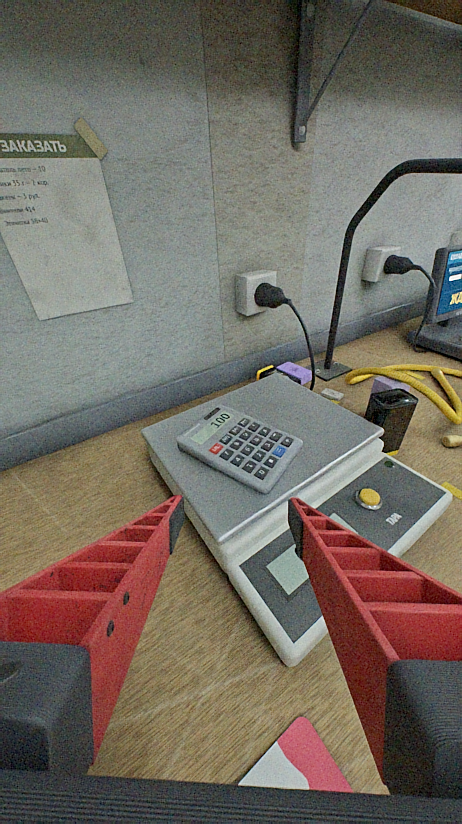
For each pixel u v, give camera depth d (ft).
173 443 1.328
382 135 1.928
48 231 1.279
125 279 1.534
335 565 0.261
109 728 0.778
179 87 1.284
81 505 1.388
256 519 0.998
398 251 2.343
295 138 1.594
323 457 1.192
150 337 1.769
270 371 2.132
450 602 0.223
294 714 0.775
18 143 1.114
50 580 0.252
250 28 1.310
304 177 1.784
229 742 0.743
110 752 0.743
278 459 1.136
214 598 1.019
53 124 1.143
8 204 1.178
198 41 1.244
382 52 1.668
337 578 0.245
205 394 2.113
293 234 1.936
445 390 1.928
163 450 1.294
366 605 0.210
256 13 1.296
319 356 2.521
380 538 1.006
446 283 2.260
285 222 1.864
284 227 1.877
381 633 0.182
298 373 2.162
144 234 1.488
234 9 1.252
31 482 1.534
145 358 1.819
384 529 1.032
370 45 1.615
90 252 1.396
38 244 1.284
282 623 0.823
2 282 1.291
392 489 1.168
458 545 1.111
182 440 1.245
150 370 1.877
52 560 1.174
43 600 0.217
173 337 1.849
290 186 1.765
